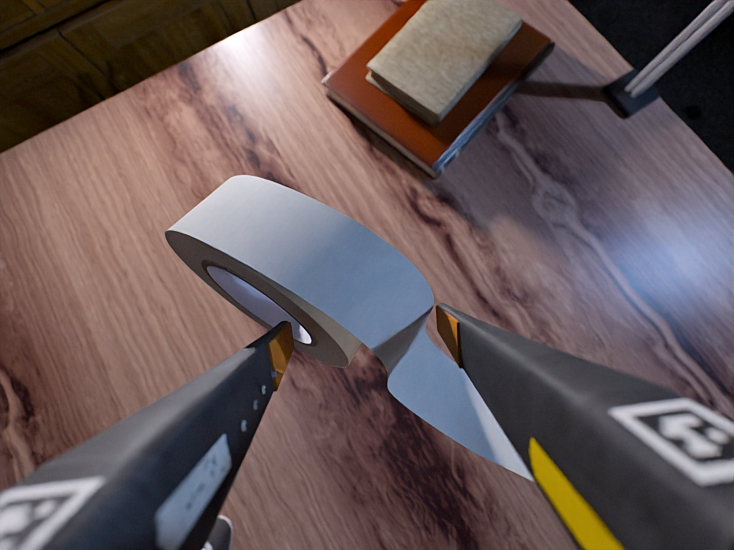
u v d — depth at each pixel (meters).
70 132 0.470
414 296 0.122
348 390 0.392
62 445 0.382
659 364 0.395
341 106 0.469
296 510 0.366
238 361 0.086
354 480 0.372
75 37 0.568
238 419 0.077
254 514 0.365
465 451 0.377
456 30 0.434
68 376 0.399
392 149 0.459
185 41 0.676
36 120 0.646
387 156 0.457
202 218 0.121
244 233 0.113
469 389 0.175
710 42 1.468
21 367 0.402
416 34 0.433
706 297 0.411
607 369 0.058
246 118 0.472
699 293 0.412
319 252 0.111
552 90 0.477
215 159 0.459
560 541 0.357
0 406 0.392
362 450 0.378
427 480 0.371
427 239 0.431
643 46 1.467
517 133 0.462
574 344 0.401
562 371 0.060
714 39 1.471
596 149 0.456
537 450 0.061
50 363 0.402
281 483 0.372
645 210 0.436
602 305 0.410
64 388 0.396
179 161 0.458
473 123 0.436
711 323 0.404
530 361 0.066
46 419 0.389
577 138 0.460
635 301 0.411
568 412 0.051
